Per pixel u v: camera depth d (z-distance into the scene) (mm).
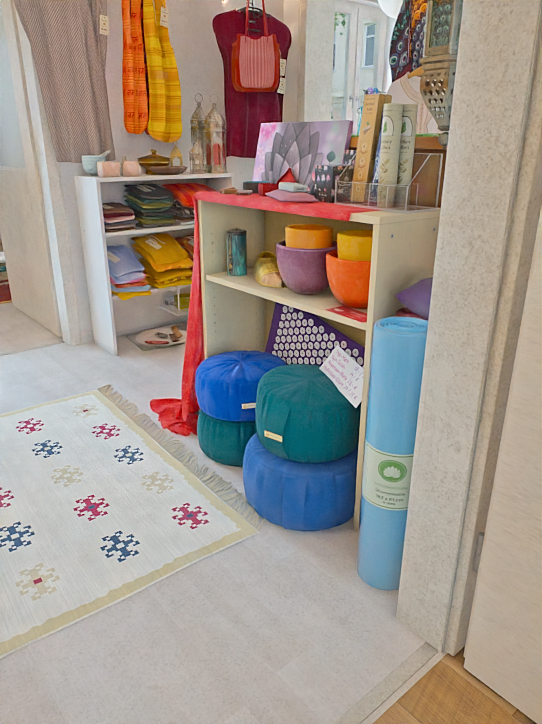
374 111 1468
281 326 2046
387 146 1374
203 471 1906
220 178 3163
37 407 2351
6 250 3623
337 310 1520
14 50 2699
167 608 1344
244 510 1704
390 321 1245
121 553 1516
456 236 963
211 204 1871
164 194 2907
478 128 889
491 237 914
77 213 2905
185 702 1118
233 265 1894
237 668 1191
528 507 977
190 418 2167
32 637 1259
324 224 1804
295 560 1500
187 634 1273
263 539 1579
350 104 6716
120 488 1802
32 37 2495
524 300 954
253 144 3291
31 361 2858
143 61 2811
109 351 2973
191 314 2013
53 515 1671
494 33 836
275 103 3230
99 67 2709
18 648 1233
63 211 2840
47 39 2564
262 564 1485
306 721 1082
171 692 1138
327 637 1267
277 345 2081
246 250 1904
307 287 1631
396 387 1199
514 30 813
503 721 1084
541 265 862
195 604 1356
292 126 1833
